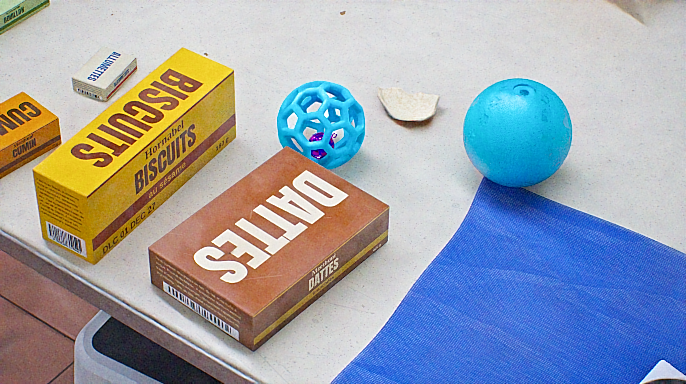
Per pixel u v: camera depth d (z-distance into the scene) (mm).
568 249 1308
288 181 1303
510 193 1355
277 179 1304
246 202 1283
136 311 1257
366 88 1456
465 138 1337
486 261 1295
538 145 1304
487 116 1312
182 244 1247
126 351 1643
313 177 1307
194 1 1548
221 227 1262
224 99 1357
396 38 1512
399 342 1229
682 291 1276
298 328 1239
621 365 1217
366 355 1218
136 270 1281
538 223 1329
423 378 1204
